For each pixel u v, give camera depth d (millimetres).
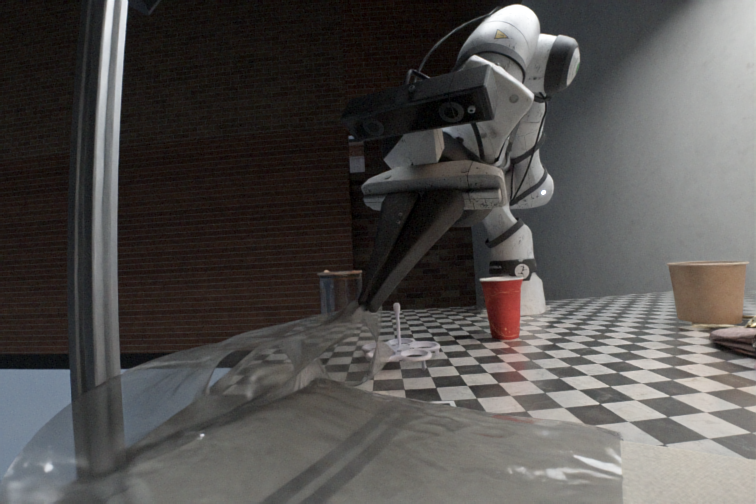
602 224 1624
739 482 100
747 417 237
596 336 534
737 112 924
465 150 286
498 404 312
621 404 286
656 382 325
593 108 1622
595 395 311
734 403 262
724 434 219
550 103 2037
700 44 1018
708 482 102
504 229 813
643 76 1279
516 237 803
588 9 1573
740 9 877
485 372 406
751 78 873
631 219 1419
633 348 449
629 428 244
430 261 4082
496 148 287
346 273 843
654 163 1267
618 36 1392
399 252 224
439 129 263
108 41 199
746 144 907
